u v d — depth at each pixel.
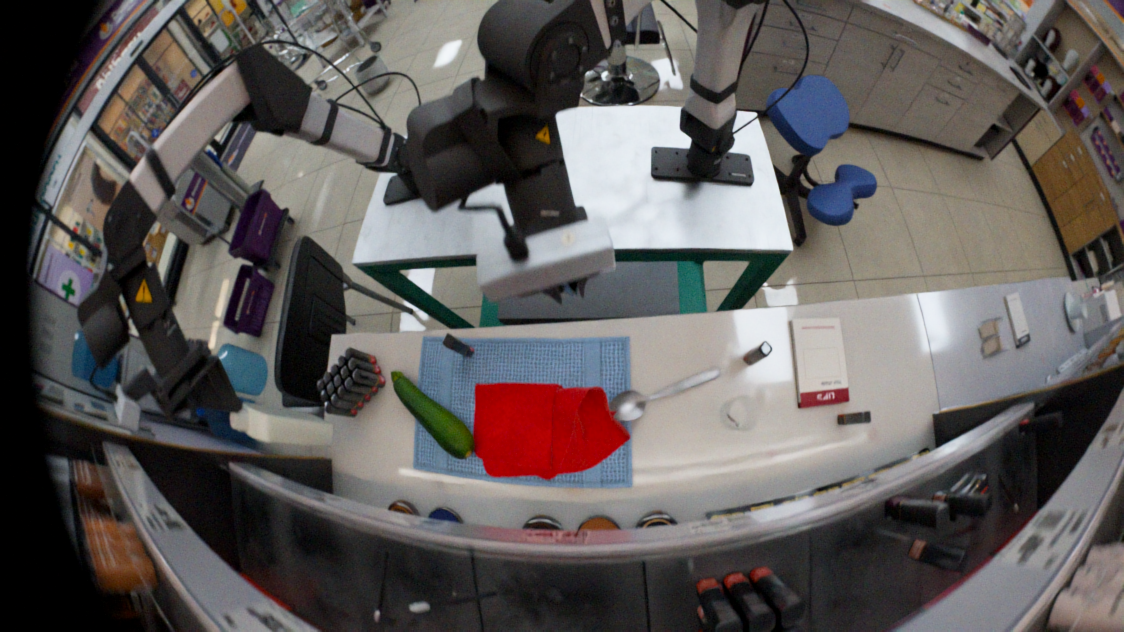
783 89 1.157
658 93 1.925
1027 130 1.839
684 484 0.459
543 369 0.512
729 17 0.287
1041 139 1.663
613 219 0.574
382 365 0.510
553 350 0.521
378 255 0.557
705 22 0.315
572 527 0.437
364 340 0.524
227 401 0.198
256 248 1.303
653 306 1.138
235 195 1.580
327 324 0.805
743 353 0.523
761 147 0.635
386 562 0.209
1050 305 0.547
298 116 0.251
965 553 0.146
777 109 1.112
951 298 0.554
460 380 0.503
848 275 1.530
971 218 1.702
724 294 1.494
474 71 2.066
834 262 1.552
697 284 1.272
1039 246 1.672
